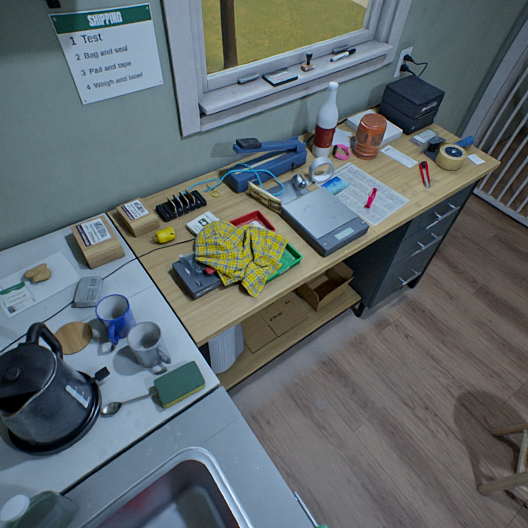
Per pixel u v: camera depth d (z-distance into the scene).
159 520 0.975
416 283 2.319
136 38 1.073
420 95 1.675
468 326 2.213
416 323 2.205
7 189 1.132
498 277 2.446
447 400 1.942
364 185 1.520
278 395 1.905
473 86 2.423
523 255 2.571
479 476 1.749
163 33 1.109
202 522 0.976
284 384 1.941
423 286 2.370
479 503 1.691
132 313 1.048
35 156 1.117
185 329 1.112
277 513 0.837
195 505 0.996
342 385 1.955
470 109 2.584
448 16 1.840
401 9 1.599
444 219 1.799
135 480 0.861
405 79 1.755
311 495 1.657
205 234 1.251
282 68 1.466
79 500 0.838
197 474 0.960
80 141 1.162
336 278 2.046
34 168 1.136
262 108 1.478
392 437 1.818
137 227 1.261
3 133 1.039
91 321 1.090
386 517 1.630
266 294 1.177
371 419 1.862
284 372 1.979
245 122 1.492
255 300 1.161
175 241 1.289
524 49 2.250
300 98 1.588
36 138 1.089
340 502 1.649
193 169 1.486
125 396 0.968
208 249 1.181
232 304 1.148
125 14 1.025
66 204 1.266
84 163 1.213
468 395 1.965
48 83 1.024
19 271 1.180
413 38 1.783
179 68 1.182
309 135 1.711
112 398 0.964
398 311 2.248
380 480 1.708
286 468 1.713
